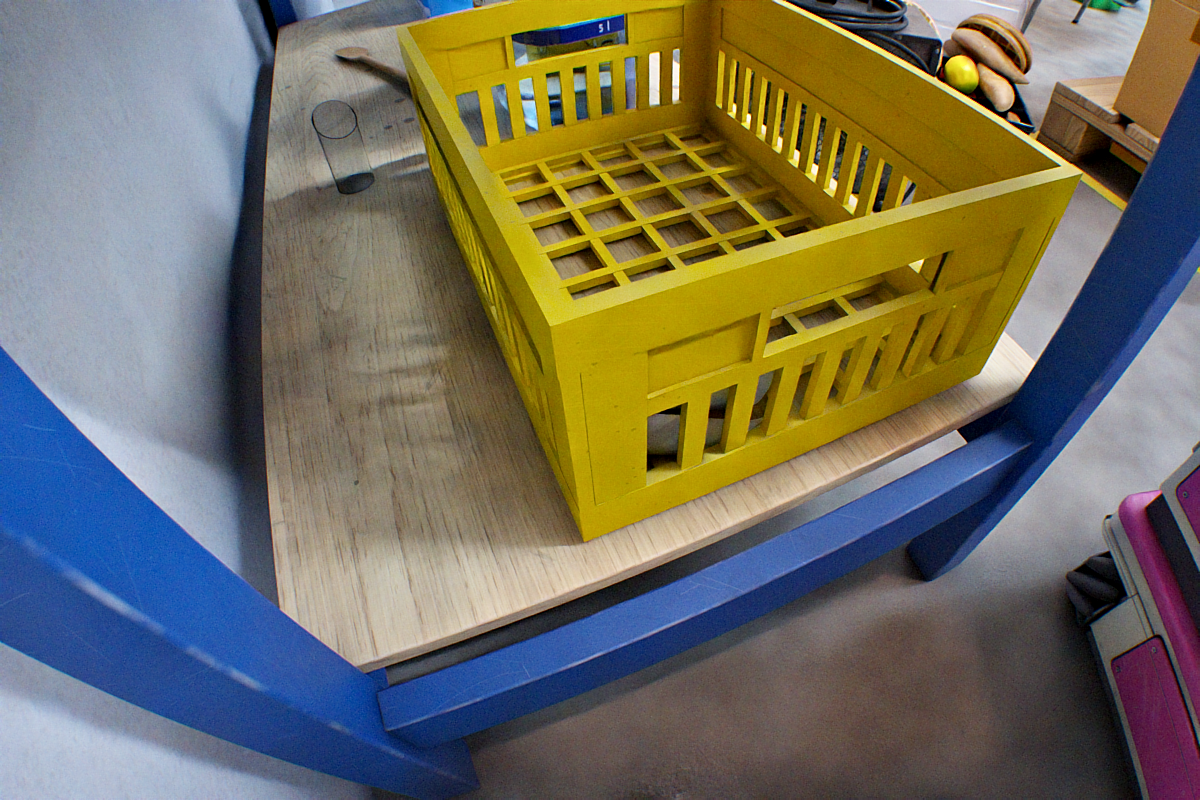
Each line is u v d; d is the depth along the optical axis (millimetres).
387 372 440
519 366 381
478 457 388
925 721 472
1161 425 636
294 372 448
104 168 354
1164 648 355
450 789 433
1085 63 1422
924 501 362
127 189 387
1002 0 1077
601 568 336
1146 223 255
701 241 491
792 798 447
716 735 487
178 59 564
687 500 352
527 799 463
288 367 452
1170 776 322
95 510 134
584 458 281
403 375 437
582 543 347
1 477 102
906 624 531
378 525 361
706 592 339
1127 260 274
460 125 319
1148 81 817
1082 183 991
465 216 387
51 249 272
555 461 341
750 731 487
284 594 335
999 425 412
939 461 379
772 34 467
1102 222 909
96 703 205
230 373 518
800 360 293
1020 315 773
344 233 559
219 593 188
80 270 300
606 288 480
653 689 518
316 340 468
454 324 466
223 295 557
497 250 281
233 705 193
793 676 513
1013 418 397
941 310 313
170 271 439
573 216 525
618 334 230
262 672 196
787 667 519
